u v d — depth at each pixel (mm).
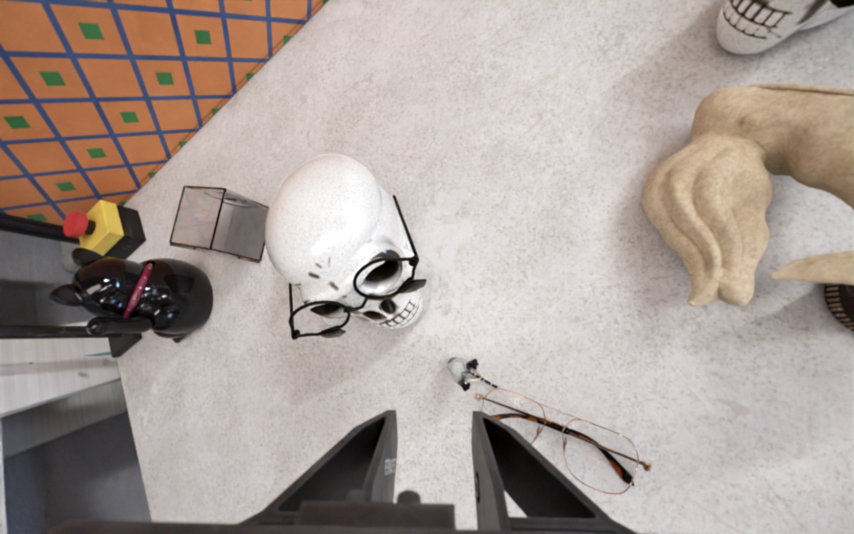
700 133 262
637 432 284
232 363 456
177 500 454
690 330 282
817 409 247
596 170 328
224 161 526
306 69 492
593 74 343
